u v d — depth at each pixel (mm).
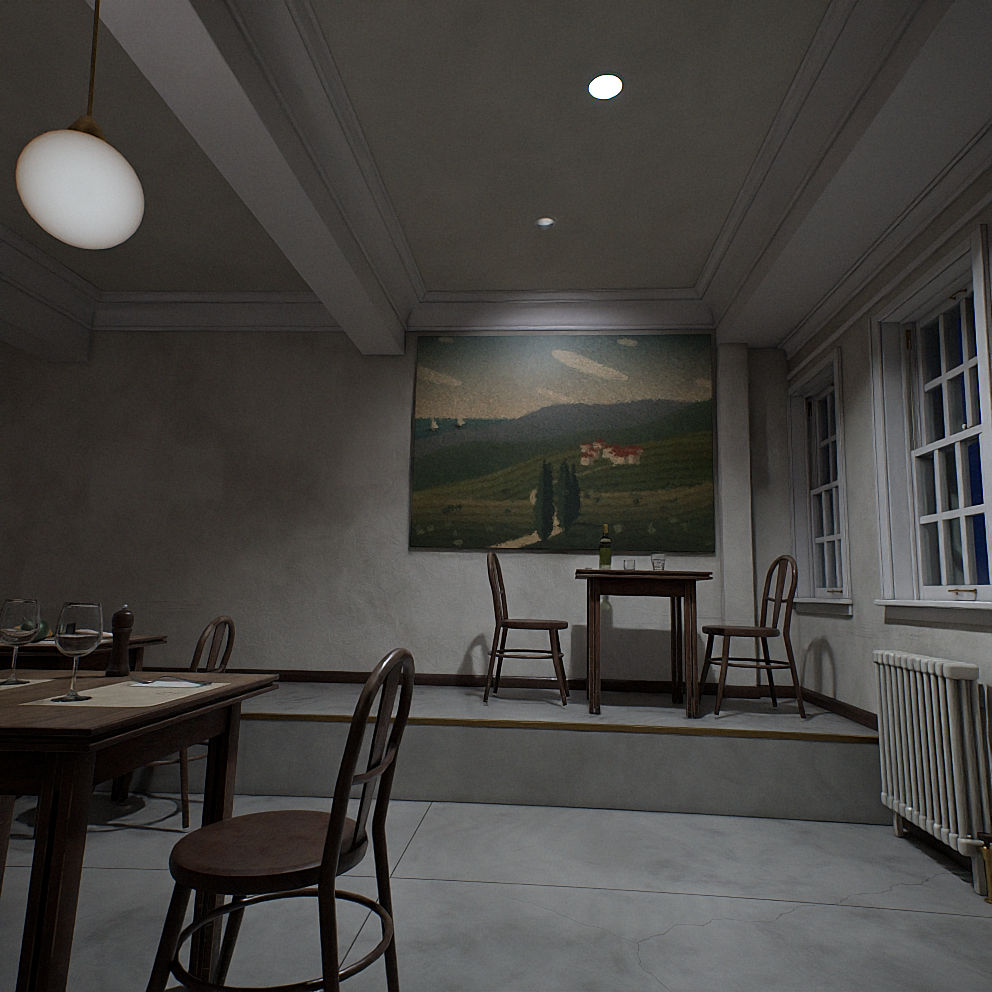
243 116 2549
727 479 4641
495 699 4128
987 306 2648
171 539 4954
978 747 2595
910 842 3037
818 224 3255
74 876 1303
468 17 2591
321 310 5048
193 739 1715
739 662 4481
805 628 4456
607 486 4749
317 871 1400
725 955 2031
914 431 3411
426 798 3395
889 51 2441
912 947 2130
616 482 4748
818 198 3054
